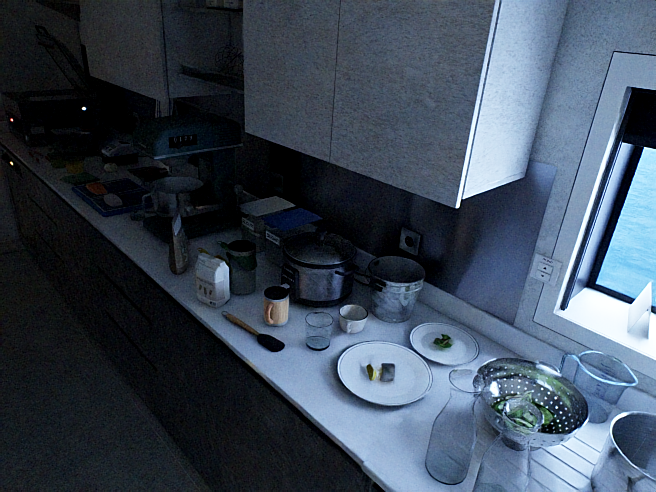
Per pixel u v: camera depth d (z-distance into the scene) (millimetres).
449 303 1638
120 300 2192
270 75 1513
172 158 1944
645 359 1236
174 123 1905
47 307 3116
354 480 1158
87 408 2377
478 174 1152
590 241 1377
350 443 1144
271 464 1473
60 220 2630
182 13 1994
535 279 1402
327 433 1181
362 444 1143
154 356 2040
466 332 1551
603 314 1395
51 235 2889
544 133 1276
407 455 1123
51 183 2571
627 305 1449
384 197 1744
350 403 1261
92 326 2722
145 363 2161
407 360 1417
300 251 1594
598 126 1176
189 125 1898
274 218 1891
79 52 3569
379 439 1160
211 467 1877
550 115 1253
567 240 1303
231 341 1461
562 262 1329
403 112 1177
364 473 1135
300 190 2092
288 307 1647
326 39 1300
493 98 1072
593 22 1128
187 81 2115
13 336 2834
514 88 1121
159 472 2080
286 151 2093
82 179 2625
